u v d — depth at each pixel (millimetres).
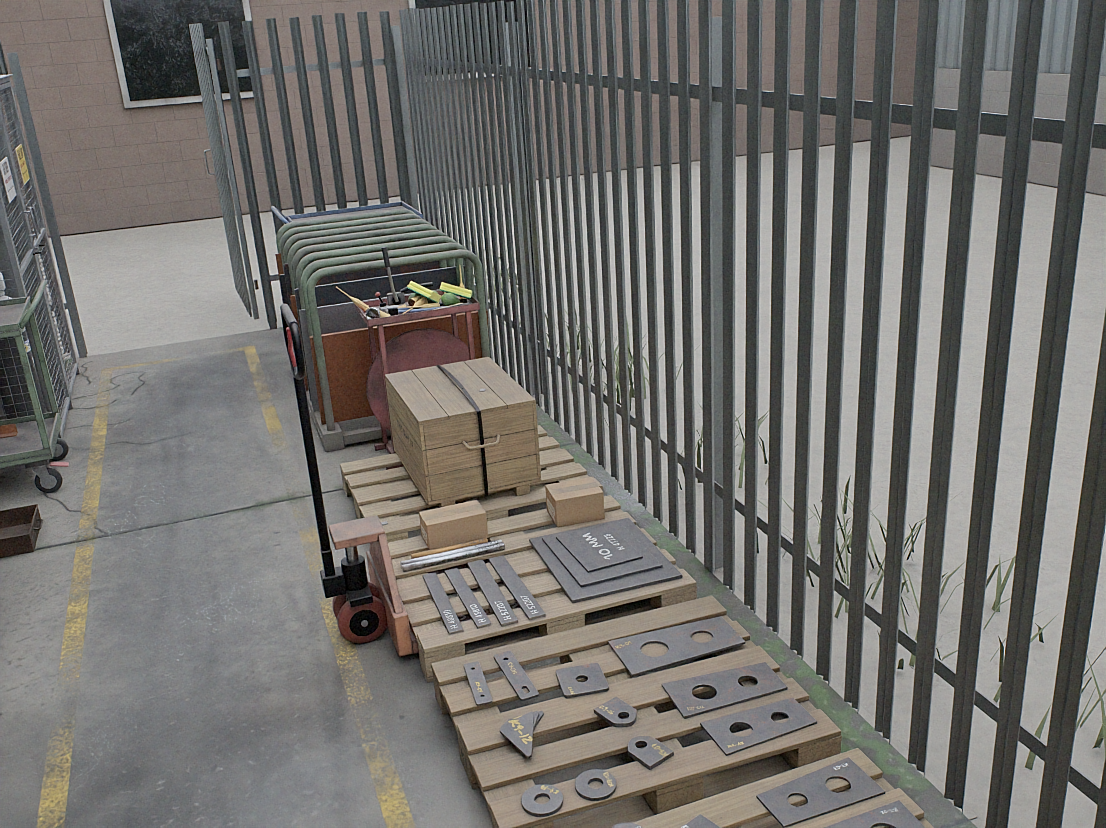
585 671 3280
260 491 5047
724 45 3180
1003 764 2554
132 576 4338
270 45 7040
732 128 3235
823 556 3172
